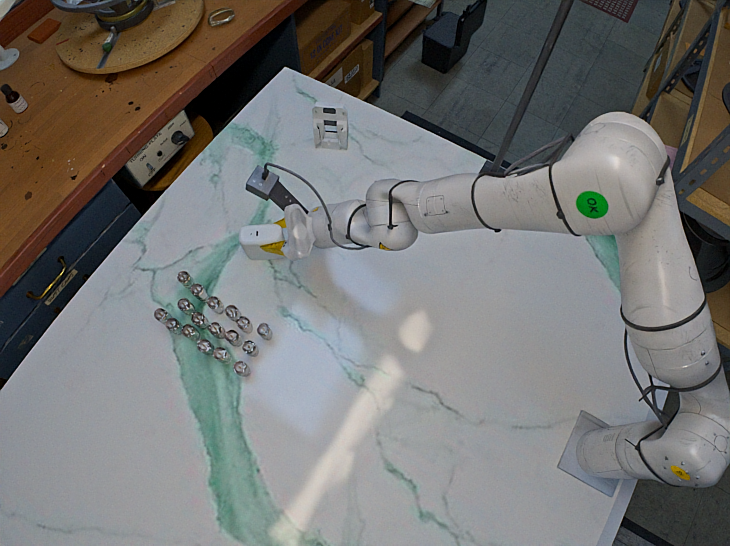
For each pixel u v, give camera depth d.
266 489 0.766
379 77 2.055
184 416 0.817
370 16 1.722
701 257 1.161
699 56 1.640
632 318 0.445
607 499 0.753
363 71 1.957
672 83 1.499
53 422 0.804
